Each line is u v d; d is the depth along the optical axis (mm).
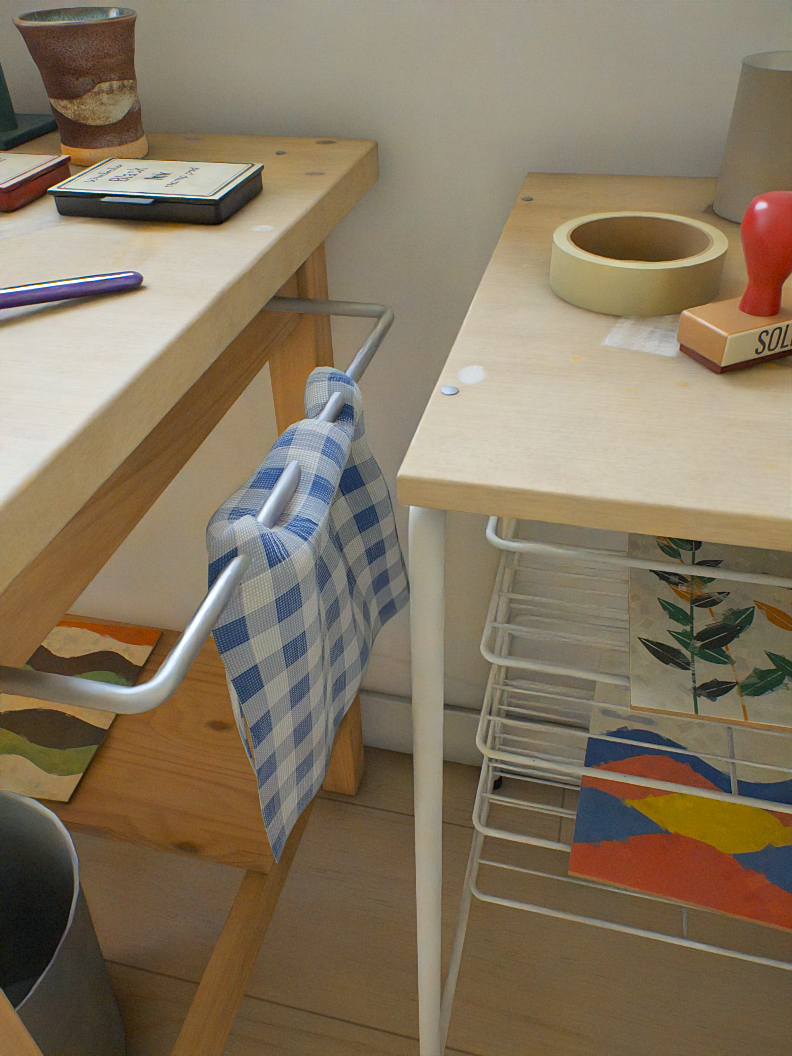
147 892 986
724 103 609
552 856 1006
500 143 660
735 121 522
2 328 398
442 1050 760
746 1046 843
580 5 595
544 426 353
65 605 416
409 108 661
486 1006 877
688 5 581
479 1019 867
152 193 508
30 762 874
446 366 399
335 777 1063
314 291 683
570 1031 856
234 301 443
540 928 939
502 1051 844
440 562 370
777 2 569
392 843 1025
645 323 429
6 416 332
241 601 377
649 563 499
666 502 308
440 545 364
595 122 636
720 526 306
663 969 901
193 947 934
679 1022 861
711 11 580
